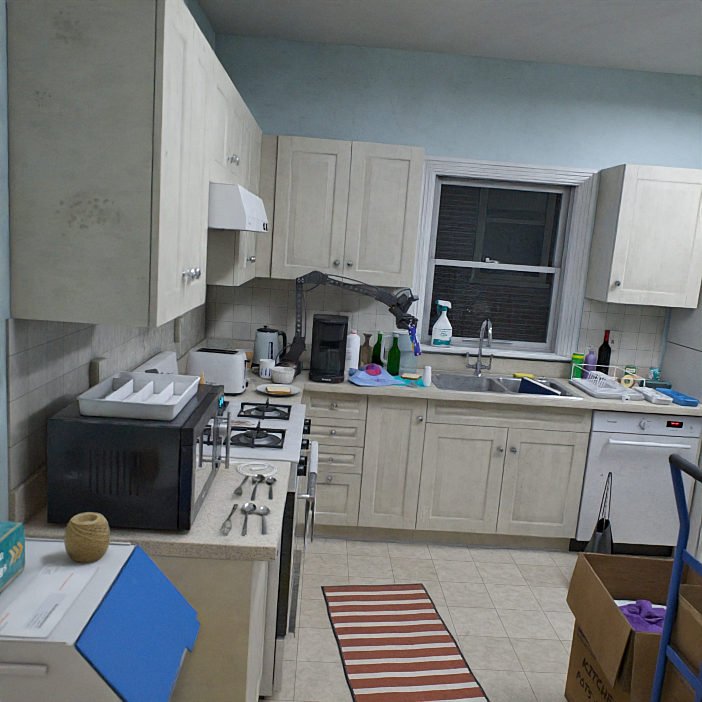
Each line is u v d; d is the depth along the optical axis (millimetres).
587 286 3981
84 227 1466
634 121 3857
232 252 2829
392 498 3590
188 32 1624
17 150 1434
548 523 3648
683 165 3909
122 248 1476
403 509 3603
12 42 1397
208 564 1590
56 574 1287
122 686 1109
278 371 3297
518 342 4121
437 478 3584
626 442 3500
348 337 3773
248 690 1730
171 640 1313
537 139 3857
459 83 3790
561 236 4055
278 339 4000
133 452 1566
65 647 1078
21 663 1080
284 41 3722
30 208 1455
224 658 1633
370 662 2615
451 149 3851
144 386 1832
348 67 3756
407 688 2478
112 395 1653
